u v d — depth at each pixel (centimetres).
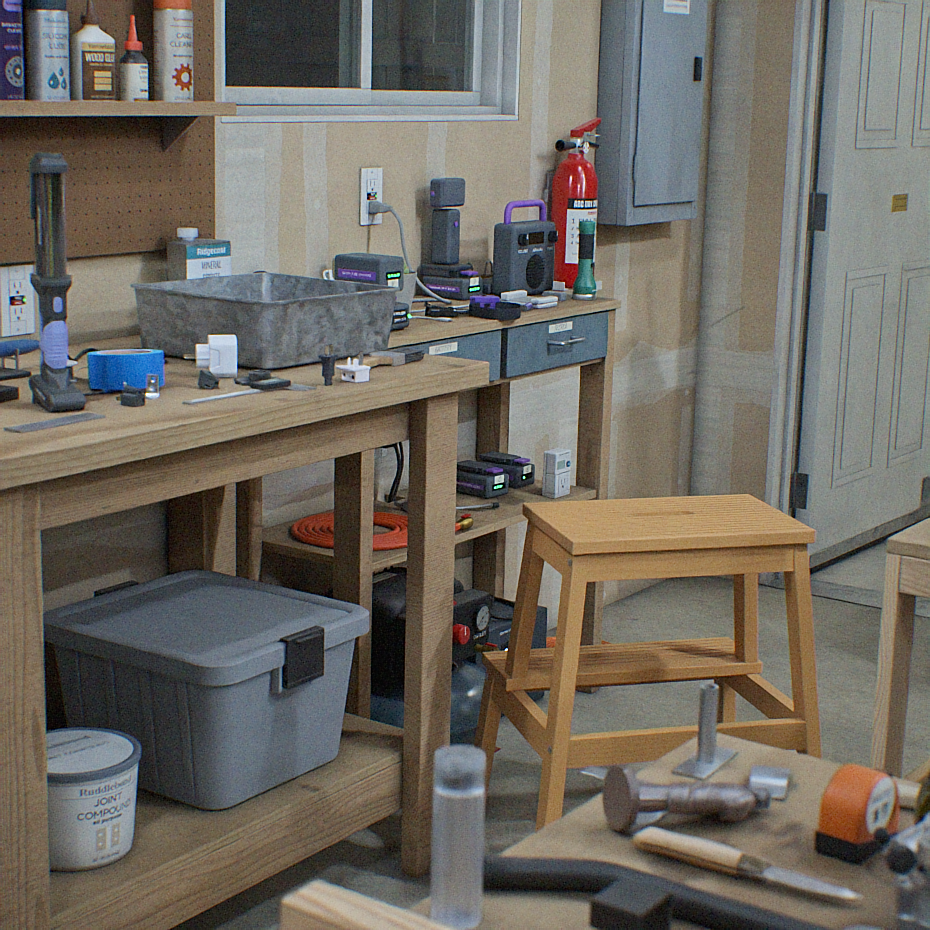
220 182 334.0
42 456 222.1
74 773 256.0
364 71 371.9
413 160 381.7
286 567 366.1
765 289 487.4
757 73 478.7
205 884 271.7
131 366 261.4
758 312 489.7
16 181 291.5
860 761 372.8
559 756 297.2
